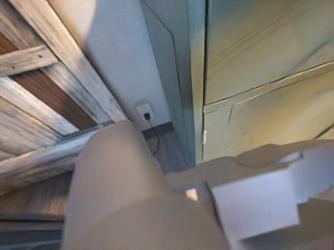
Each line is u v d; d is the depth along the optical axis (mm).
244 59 177
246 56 174
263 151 73
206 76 180
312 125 439
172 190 63
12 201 919
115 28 485
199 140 305
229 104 237
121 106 731
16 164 737
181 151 898
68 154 789
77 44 466
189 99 219
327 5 158
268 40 167
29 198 908
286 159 65
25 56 445
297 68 218
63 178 947
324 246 90
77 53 469
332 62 231
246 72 194
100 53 527
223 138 331
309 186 68
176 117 489
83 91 579
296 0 144
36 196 907
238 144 400
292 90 258
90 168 56
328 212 109
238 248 185
